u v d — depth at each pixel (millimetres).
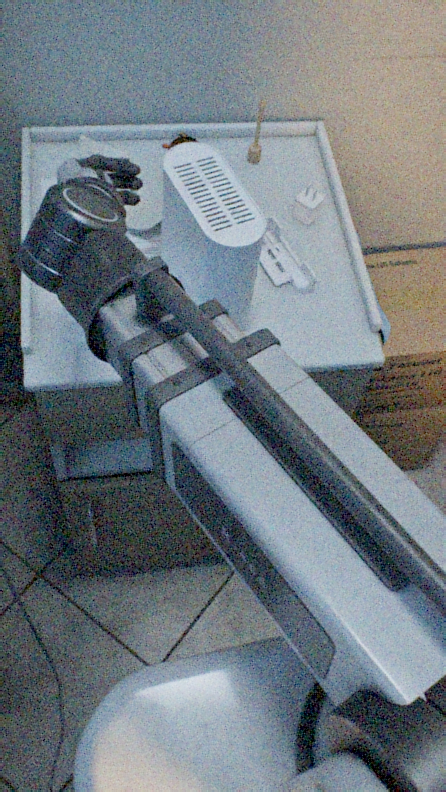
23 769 1434
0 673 1518
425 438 1676
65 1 1009
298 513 420
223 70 1133
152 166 1135
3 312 1405
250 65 1132
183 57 1105
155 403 464
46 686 1513
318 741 482
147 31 1062
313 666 438
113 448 1259
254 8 1055
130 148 1181
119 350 503
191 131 1191
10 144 1194
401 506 423
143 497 1301
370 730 353
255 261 895
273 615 458
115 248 565
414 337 1392
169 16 1048
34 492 1721
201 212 875
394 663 371
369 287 1050
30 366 962
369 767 358
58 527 1684
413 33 1123
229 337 511
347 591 393
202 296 947
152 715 505
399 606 388
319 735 482
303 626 419
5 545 1653
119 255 560
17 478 1735
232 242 856
